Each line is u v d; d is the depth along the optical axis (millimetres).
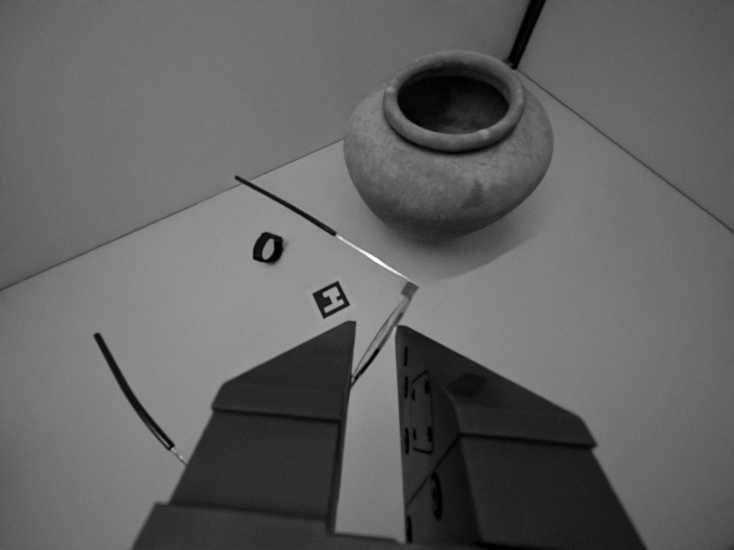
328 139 531
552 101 531
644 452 303
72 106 324
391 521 301
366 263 431
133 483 341
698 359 334
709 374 327
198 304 431
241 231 480
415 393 85
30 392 401
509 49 549
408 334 117
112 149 379
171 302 437
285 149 506
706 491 286
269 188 513
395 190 284
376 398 352
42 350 426
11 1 247
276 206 494
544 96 538
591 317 365
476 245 424
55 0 257
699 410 314
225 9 314
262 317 412
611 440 311
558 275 393
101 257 487
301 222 475
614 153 468
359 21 387
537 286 389
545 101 533
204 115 396
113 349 415
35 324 446
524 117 283
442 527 54
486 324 375
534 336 363
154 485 338
